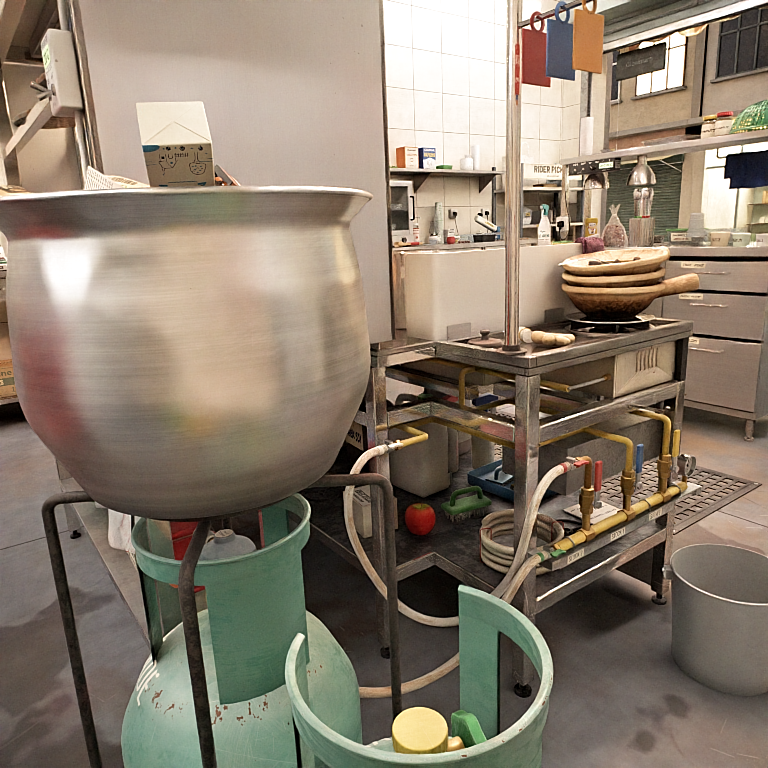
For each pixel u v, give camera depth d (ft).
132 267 1.667
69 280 1.697
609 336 4.450
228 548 2.462
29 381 1.848
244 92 3.221
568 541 3.947
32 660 4.883
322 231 1.947
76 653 2.552
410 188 14.885
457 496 5.792
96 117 2.843
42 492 8.211
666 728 3.964
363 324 2.194
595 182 11.205
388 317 4.023
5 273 10.444
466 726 1.767
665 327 4.501
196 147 2.049
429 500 5.733
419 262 4.342
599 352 4.081
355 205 2.053
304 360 1.878
